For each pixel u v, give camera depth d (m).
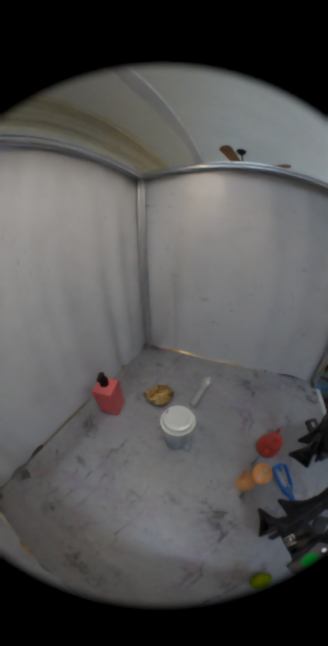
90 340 0.572
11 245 0.222
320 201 0.239
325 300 0.424
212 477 0.321
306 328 0.528
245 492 0.255
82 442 0.420
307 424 0.382
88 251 0.453
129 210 0.559
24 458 0.286
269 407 0.515
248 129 0.397
